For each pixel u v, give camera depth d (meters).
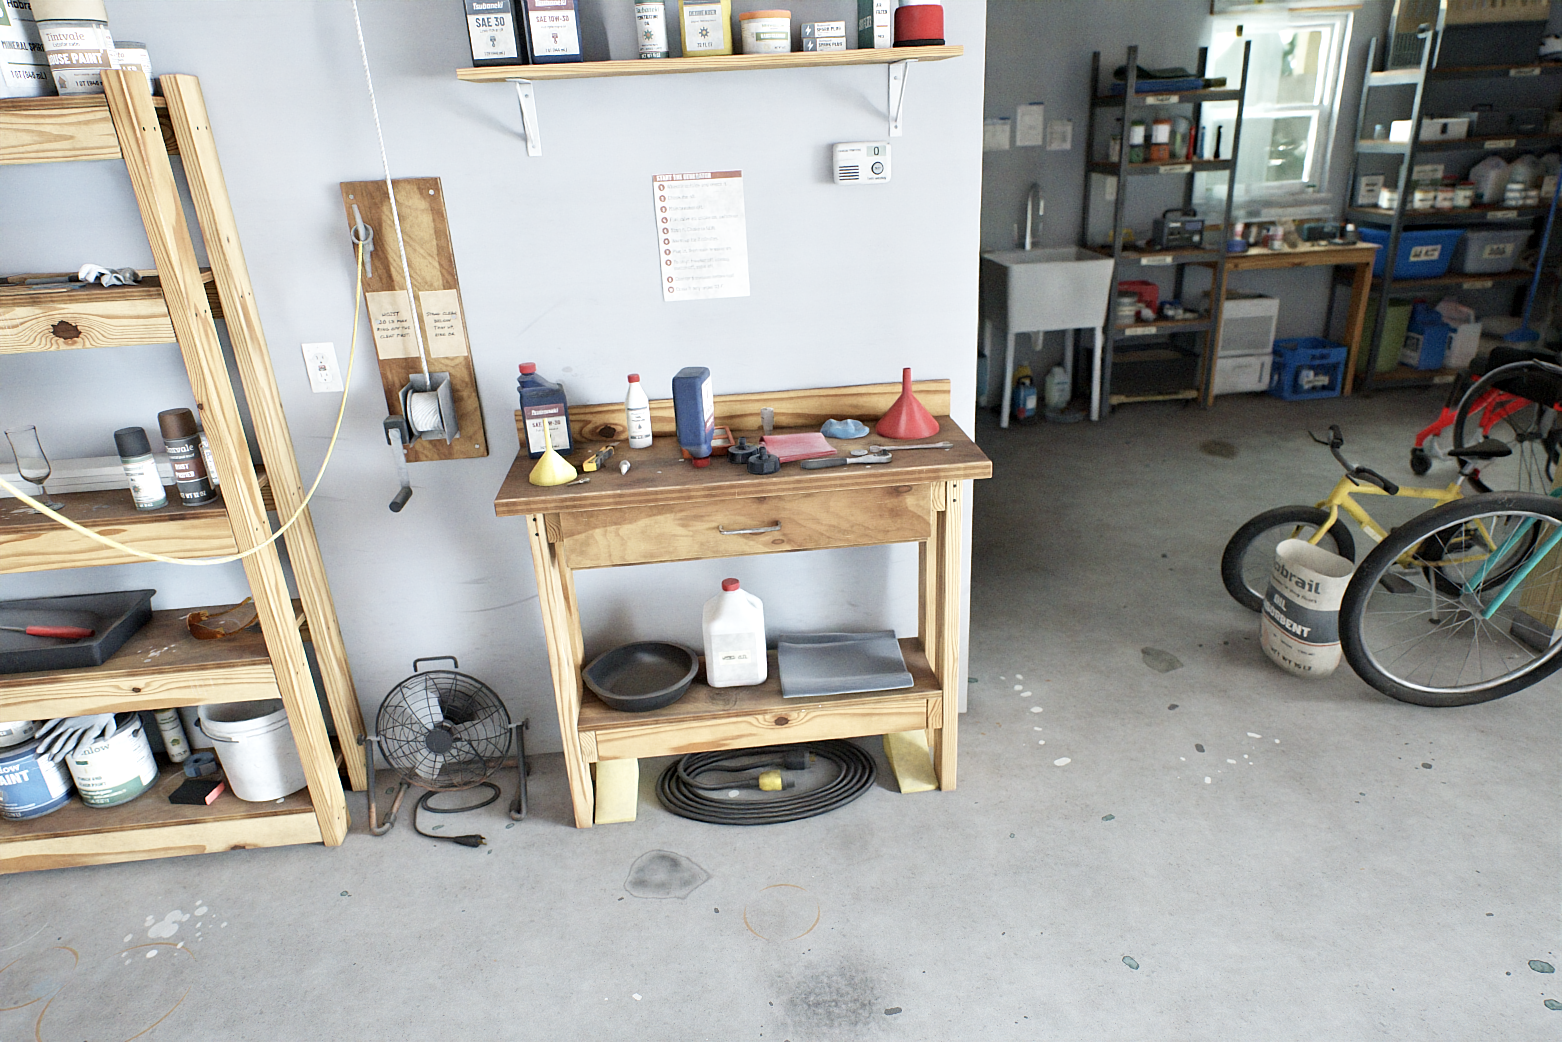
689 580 2.585
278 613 2.192
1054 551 3.815
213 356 1.996
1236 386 5.540
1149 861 2.246
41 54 1.821
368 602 2.519
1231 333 5.417
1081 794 2.474
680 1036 1.877
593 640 2.625
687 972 2.017
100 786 2.390
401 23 2.031
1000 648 3.156
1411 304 5.481
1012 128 5.227
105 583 2.431
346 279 2.213
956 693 2.398
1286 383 5.486
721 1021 1.904
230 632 2.337
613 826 2.447
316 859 2.388
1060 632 3.232
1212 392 5.460
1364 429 4.986
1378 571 2.535
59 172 2.075
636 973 2.021
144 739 2.466
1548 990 1.879
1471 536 3.269
